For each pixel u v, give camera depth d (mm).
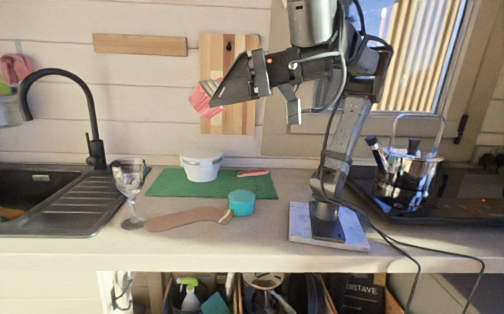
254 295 1094
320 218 659
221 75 962
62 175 986
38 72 786
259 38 951
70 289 615
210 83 448
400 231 681
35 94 987
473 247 627
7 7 890
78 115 1019
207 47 929
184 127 1049
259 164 1113
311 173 1065
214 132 1032
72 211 703
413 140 801
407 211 672
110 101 1005
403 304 1107
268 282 1097
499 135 1109
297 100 427
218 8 914
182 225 668
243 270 578
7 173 976
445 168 991
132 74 975
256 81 403
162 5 905
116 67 965
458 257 590
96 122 953
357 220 696
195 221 685
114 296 690
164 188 865
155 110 1023
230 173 1018
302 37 379
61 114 1015
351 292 1180
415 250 607
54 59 948
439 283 926
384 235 639
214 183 920
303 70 410
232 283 1151
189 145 1075
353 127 624
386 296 1150
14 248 559
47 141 1049
